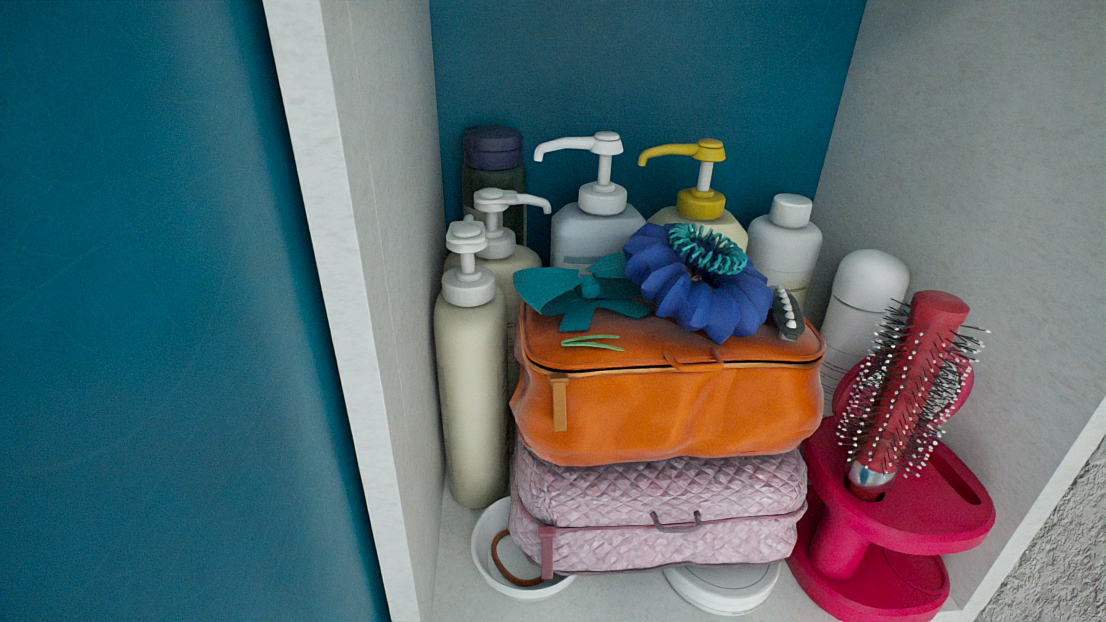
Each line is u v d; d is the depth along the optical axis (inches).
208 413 5.33
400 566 11.45
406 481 11.19
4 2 3.19
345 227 7.72
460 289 14.14
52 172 3.52
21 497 3.24
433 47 17.44
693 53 18.31
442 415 15.85
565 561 13.56
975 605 14.62
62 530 3.53
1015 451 13.06
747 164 20.42
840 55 18.80
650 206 20.86
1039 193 12.33
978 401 14.07
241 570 5.90
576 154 19.60
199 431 5.16
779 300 13.64
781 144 20.17
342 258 7.94
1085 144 11.32
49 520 3.43
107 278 4.00
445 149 19.05
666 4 17.50
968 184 14.22
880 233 17.60
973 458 14.26
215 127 5.59
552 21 17.41
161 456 4.58
